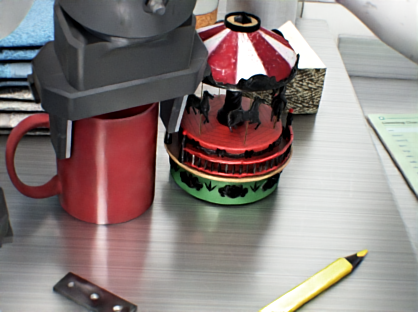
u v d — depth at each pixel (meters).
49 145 0.664
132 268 0.541
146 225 0.583
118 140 0.536
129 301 0.513
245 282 0.539
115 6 0.406
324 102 0.775
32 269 0.531
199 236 0.577
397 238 0.596
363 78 1.050
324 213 0.616
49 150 0.657
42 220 0.577
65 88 0.466
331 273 0.544
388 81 1.049
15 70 0.634
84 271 0.534
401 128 0.932
